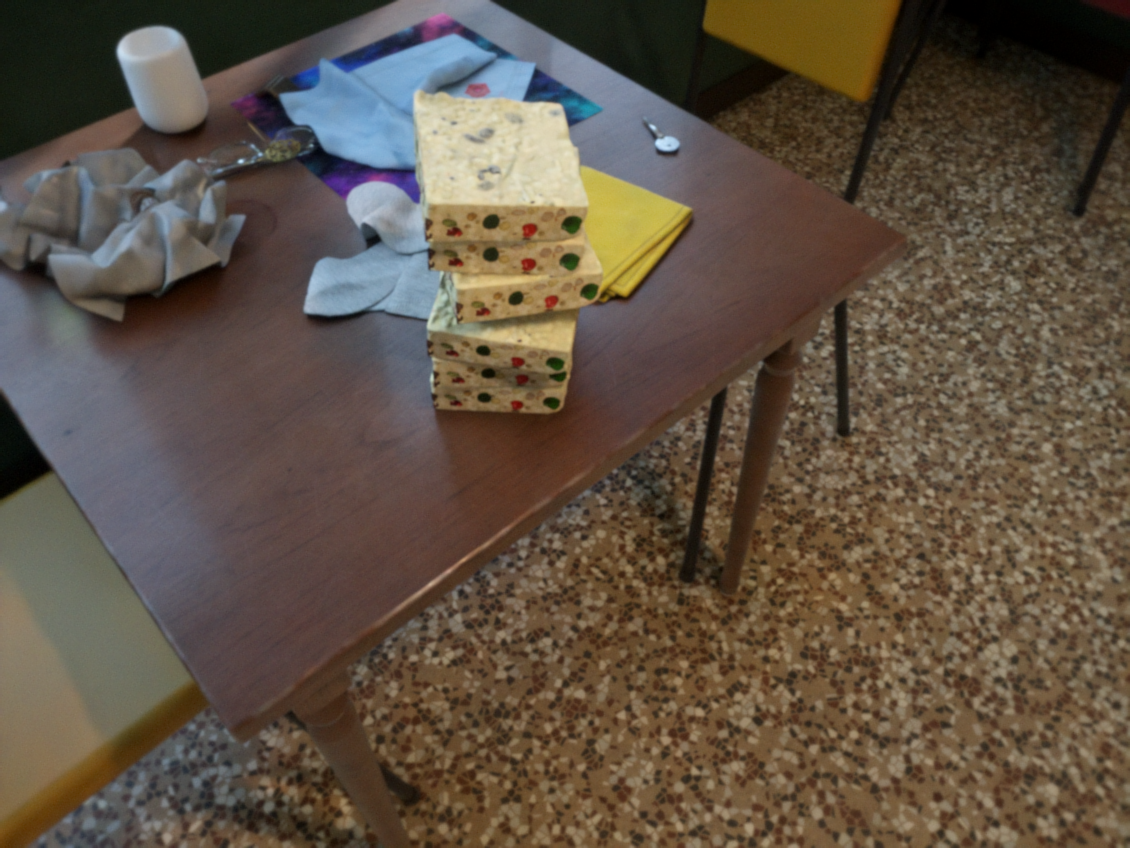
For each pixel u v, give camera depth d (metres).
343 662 0.710
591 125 1.135
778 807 1.350
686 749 1.405
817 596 1.565
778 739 1.413
